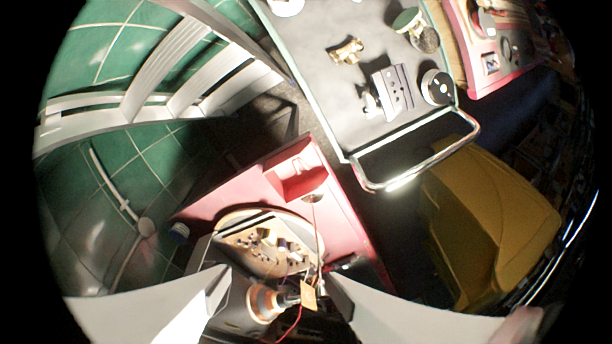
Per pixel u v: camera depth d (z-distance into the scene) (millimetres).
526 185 533
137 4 92
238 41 343
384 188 358
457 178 940
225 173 1119
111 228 279
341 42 333
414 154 1289
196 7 158
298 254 498
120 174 388
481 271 614
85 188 206
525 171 1213
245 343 373
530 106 1143
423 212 1390
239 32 339
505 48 238
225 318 307
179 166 743
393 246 2050
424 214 1382
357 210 1494
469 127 1297
